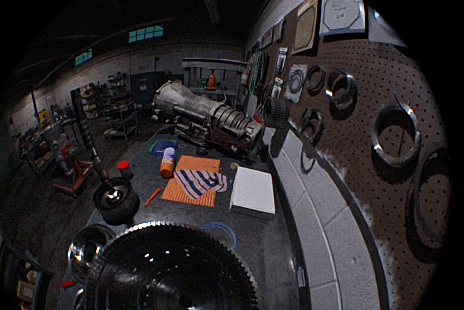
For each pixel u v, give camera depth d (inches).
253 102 66.97
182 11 79.37
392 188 5.32
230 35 112.40
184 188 30.50
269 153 41.40
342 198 13.14
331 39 7.92
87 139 14.06
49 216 46.19
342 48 7.00
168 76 152.58
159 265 13.20
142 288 11.20
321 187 17.71
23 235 26.22
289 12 14.03
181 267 15.63
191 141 46.82
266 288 17.32
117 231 21.20
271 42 31.97
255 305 5.65
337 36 6.43
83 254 11.68
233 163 38.85
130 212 24.14
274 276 18.77
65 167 57.82
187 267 15.52
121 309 6.65
